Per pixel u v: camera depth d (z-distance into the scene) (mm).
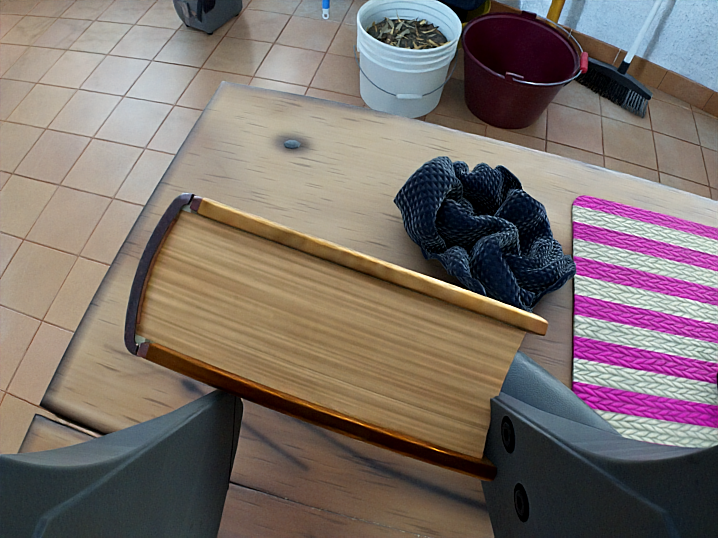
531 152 431
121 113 1509
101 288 341
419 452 112
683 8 1463
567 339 341
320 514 274
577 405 274
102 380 306
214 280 118
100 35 1730
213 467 111
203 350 117
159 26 1762
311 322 118
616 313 350
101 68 1626
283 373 117
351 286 119
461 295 116
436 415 117
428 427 116
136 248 359
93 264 1223
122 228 1284
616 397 317
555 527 79
